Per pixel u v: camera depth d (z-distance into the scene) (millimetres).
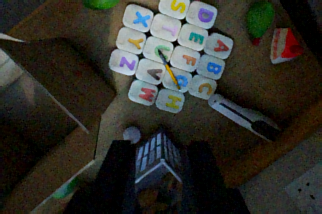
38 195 316
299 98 564
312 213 347
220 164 577
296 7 714
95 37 498
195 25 494
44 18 483
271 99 558
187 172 50
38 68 306
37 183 348
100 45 502
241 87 546
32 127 516
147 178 563
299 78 555
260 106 559
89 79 449
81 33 494
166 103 518
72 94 342
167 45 495
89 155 306
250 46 531
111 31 499
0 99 500
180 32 493
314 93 565
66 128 523
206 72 522
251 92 551
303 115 552
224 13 513
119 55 501
